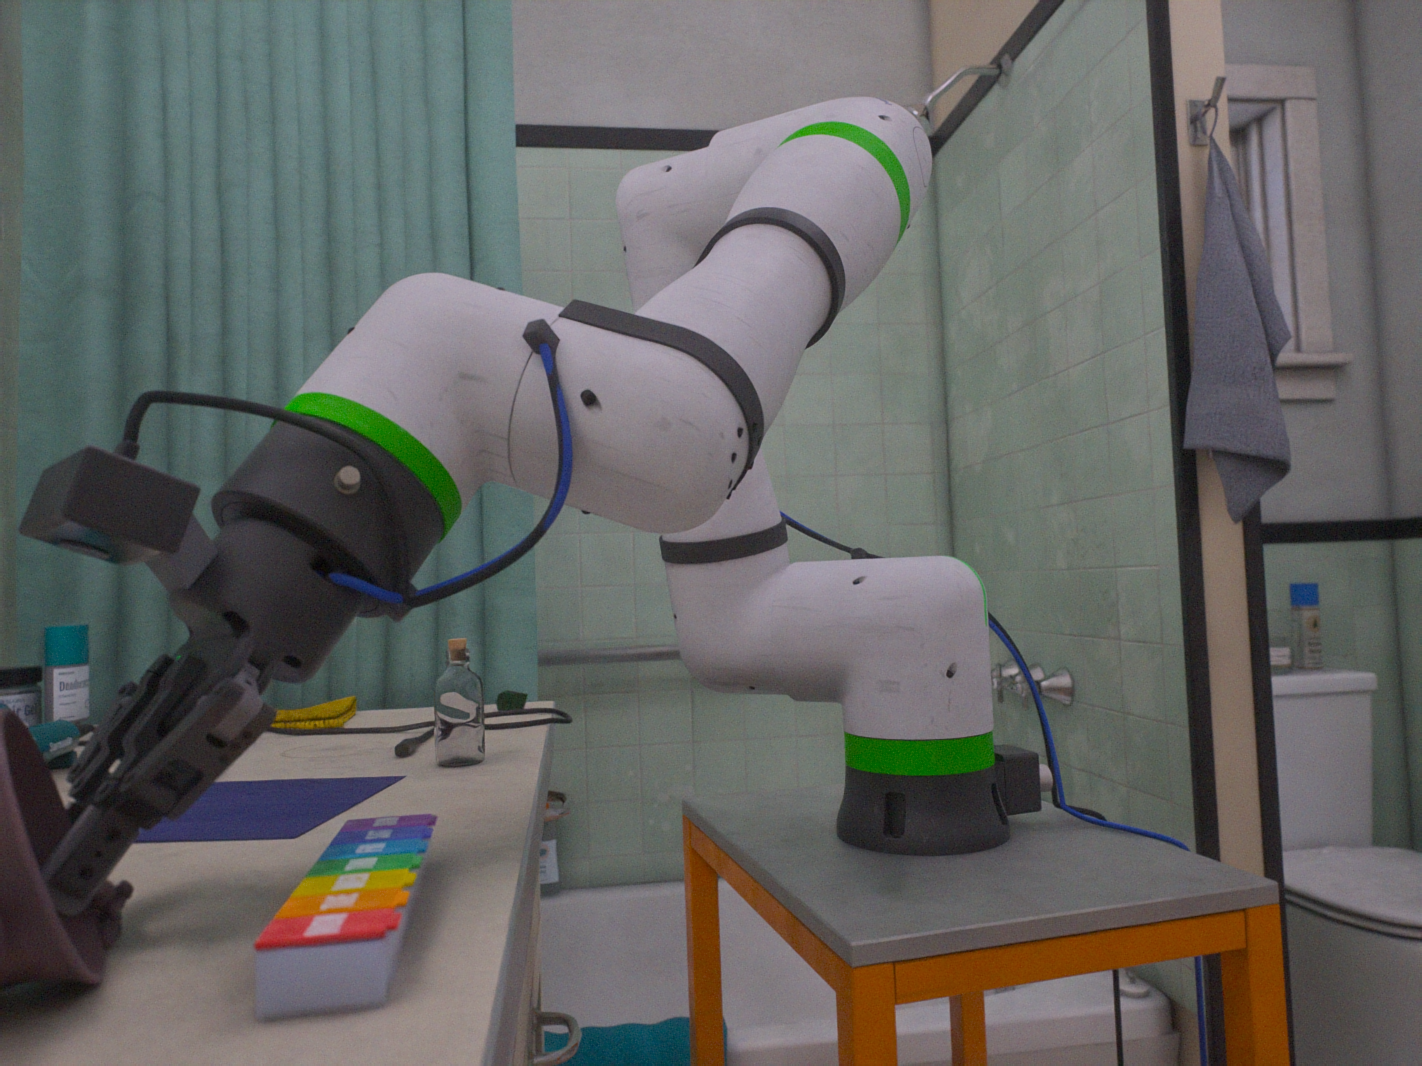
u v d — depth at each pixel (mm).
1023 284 1801
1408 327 2270
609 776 2046
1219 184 1328
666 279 900
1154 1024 1393
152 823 412
